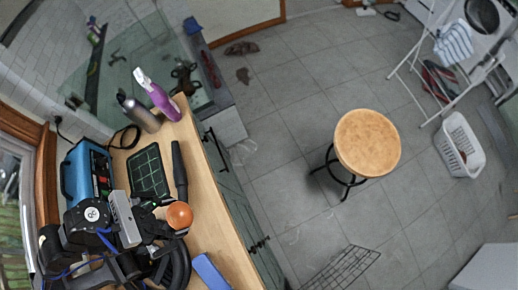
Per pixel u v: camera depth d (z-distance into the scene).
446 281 1.229
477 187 1.408
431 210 1.417
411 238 1.379
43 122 0.491
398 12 2.075
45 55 0.479
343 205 1.497
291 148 1.639
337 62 1.839
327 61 1.847
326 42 1.921
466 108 1.632
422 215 1.416
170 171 0.689
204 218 0.639
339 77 1.789
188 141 0.713
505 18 0.710
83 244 0.221
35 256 0.318
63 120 0.578
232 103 1.187
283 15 1.933
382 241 1.400
